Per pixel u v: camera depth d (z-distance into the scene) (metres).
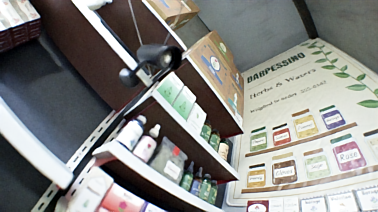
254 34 1.866
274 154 0.879
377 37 0.444
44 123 0.346
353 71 0.735
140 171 0.306
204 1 1.785
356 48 0.708
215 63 0.867
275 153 0.879
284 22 1.582
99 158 0.398
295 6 1.379
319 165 0.585
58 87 0.418
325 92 0.864
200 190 0.459
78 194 0.200
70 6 0.287
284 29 1.644
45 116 0.355
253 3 1.584
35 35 0.335
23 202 0.211
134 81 0.376
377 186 0.212
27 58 0.335
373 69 0.586
